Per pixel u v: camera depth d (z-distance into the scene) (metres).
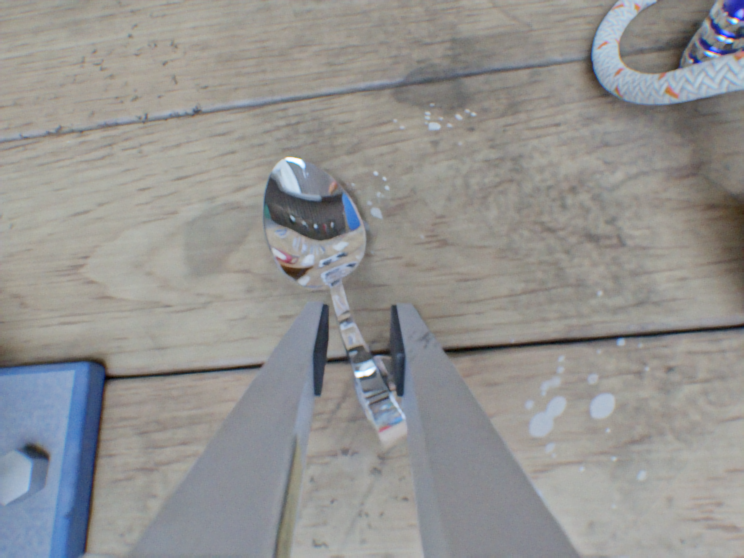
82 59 0.249
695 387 0.160
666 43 0.207
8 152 0.234
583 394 0.164
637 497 0.152
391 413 0.127
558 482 0.156
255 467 0.075
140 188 0.217
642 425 0.158
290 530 0.080
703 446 0.154
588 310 0.173
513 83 0.209
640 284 0.173
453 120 0.207
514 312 0.176
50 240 0.214
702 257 0.174
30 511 0.161
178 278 0.199
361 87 0.221
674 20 0.209
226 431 0.084
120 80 0.240
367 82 0.220
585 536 0.150
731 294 0.168
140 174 0.219
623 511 0.151
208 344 0.188
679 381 0.161
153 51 0.244
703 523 0.147
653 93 0.157
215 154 0.217
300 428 0.095
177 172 0.217
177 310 0.194
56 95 0.243
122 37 0.250
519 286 0.179
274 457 0.078
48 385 0.176
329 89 0.222
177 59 0.240
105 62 0.246
